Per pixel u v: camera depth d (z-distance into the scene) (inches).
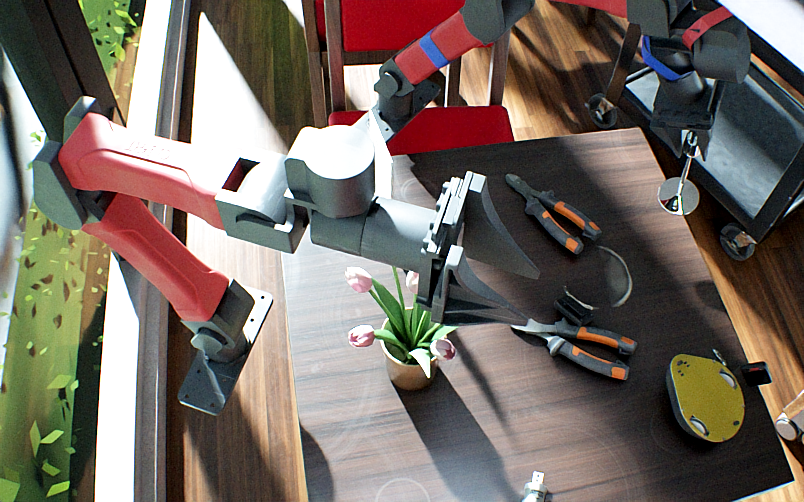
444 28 39.08
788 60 58.60
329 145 21.73
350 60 72.43
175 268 31.46
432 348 31.36
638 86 82.95
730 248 78.24
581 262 42.81
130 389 62.08
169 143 25.16
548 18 101.80
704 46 29.09
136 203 29.73
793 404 62.16
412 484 35.03
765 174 75.76
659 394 37.97
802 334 72.77
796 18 63.04
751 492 34.69
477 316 24.69
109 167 24.85
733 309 74.50
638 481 35.18
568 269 42.50
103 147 24.93
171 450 64.51
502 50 61.17
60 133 53.70
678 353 39.41
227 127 87.87
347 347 39.29
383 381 38.19
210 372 37.75
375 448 36.06
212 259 76.73
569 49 97.91
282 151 85.72
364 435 36.45
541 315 40.69
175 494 62.13
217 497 62.18
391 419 36.98
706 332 40.20
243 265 76.40
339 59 60.57
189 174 24.25
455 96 76.48
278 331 72.02
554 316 40.66
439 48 40.51
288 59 95.24
